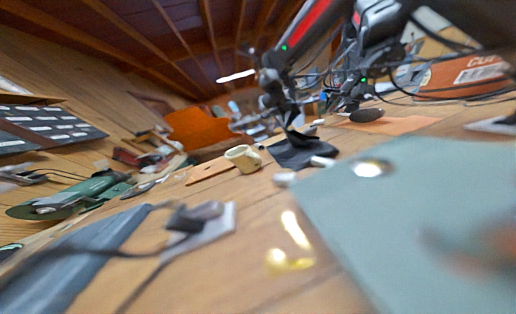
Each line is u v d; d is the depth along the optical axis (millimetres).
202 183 324
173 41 1592
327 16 166
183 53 1815
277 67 247
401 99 460
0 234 448
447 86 303
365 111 344
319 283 96
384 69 226
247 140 1034
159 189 378
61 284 140
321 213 84
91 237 209
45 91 823
